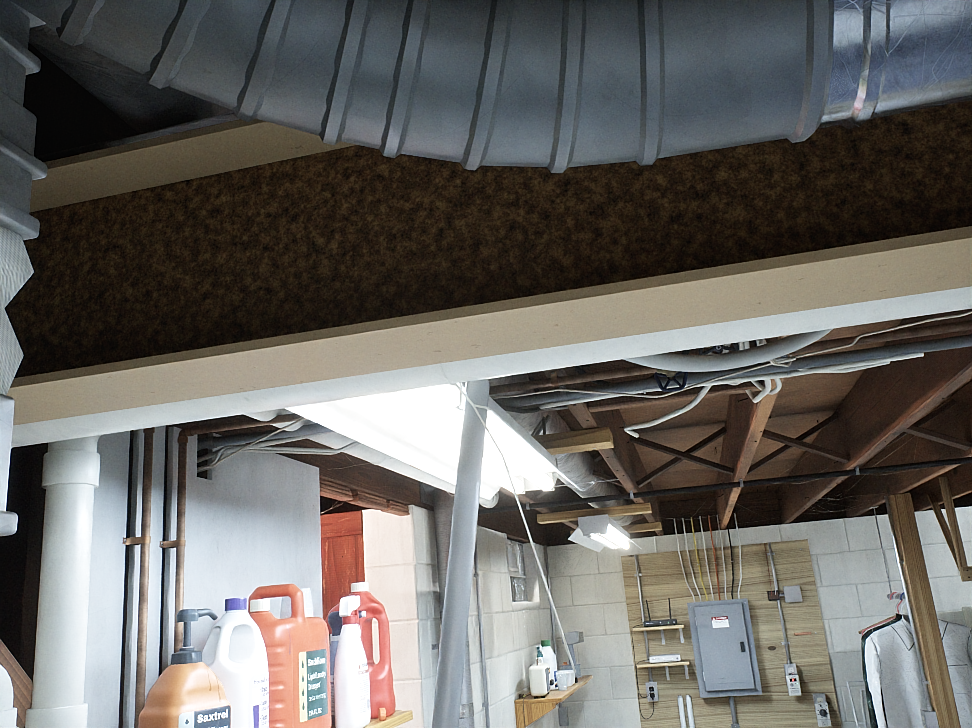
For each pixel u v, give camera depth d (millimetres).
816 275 572
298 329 682
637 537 5853
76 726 1077
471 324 615
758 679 5233
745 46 380
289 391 860
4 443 331
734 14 375
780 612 5369
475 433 898
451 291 658
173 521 1666
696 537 5646
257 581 1952
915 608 4016
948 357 1845
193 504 1742
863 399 2722
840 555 5407
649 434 3425
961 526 5283
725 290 587
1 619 1544
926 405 2085
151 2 364
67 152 783
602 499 3266
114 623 1458
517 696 4368
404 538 3107
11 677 1279
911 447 3773
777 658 5327
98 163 722
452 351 674
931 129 599
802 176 613
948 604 5192
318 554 2289
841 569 5385
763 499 5717
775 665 5320
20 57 372
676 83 392
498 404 1610
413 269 671
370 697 1990
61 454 1152
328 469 2464
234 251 716
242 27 375
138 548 1550
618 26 382
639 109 403
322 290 686
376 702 1985
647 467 4281
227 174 738
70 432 927
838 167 609
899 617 4328
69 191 755
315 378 718
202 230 729
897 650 4143
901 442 3929
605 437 2012
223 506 1854
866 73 385
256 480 2013
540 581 5462
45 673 1080
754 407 2025
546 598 5588
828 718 5103
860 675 5210
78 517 1145
